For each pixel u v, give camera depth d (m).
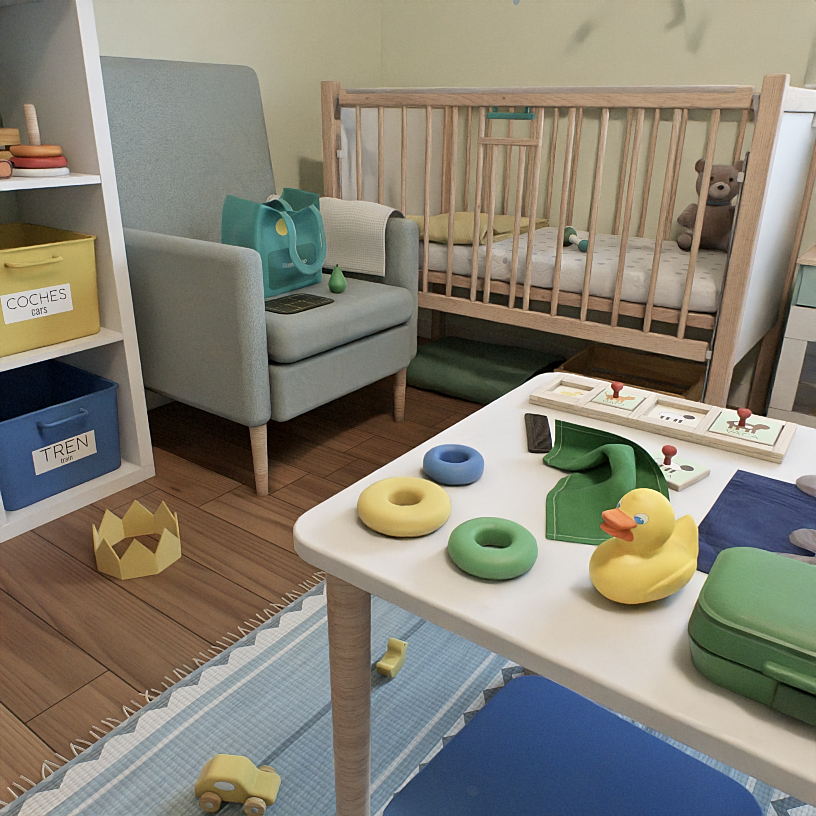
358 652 0.697
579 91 1.692
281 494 1.771
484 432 0.854
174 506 1.712
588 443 0.792
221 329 1.597
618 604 0.559
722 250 2.023
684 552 0.558
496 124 2.546
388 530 0.635
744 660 0.455
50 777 1.013
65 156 1.603
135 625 1.319
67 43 1.478
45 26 1.504
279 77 2.372
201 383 1.703
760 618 0.454
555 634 0.526
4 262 1.455
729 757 0.443
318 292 1.892
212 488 1.795
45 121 1.608
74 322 1.615
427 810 0.649
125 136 1.809
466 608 0.552
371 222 1.975
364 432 2.115
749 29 2.015
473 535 0.610
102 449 1.748
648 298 1.747
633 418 0.865
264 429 1.696
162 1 1.984
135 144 1.832
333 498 0.705
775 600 0.470
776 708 0.449
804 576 0.495
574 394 0.954
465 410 2.278
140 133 1.840
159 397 2.273
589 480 0.732
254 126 2.129
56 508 1.649
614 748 0.715
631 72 2.231
